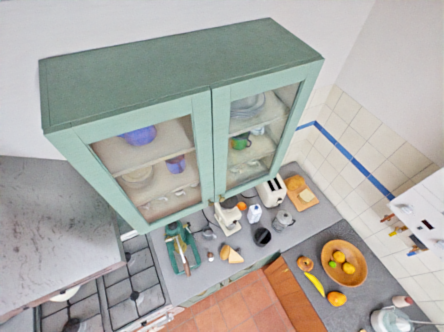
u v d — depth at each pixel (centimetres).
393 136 113.7
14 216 66.0
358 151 136.4
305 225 164.5
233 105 82.3
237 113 79.0
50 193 76.7
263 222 164.7
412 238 108.7
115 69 58.3
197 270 144.2
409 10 89.6
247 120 82.2
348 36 108.9
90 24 59.8
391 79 104.9
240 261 146.6
